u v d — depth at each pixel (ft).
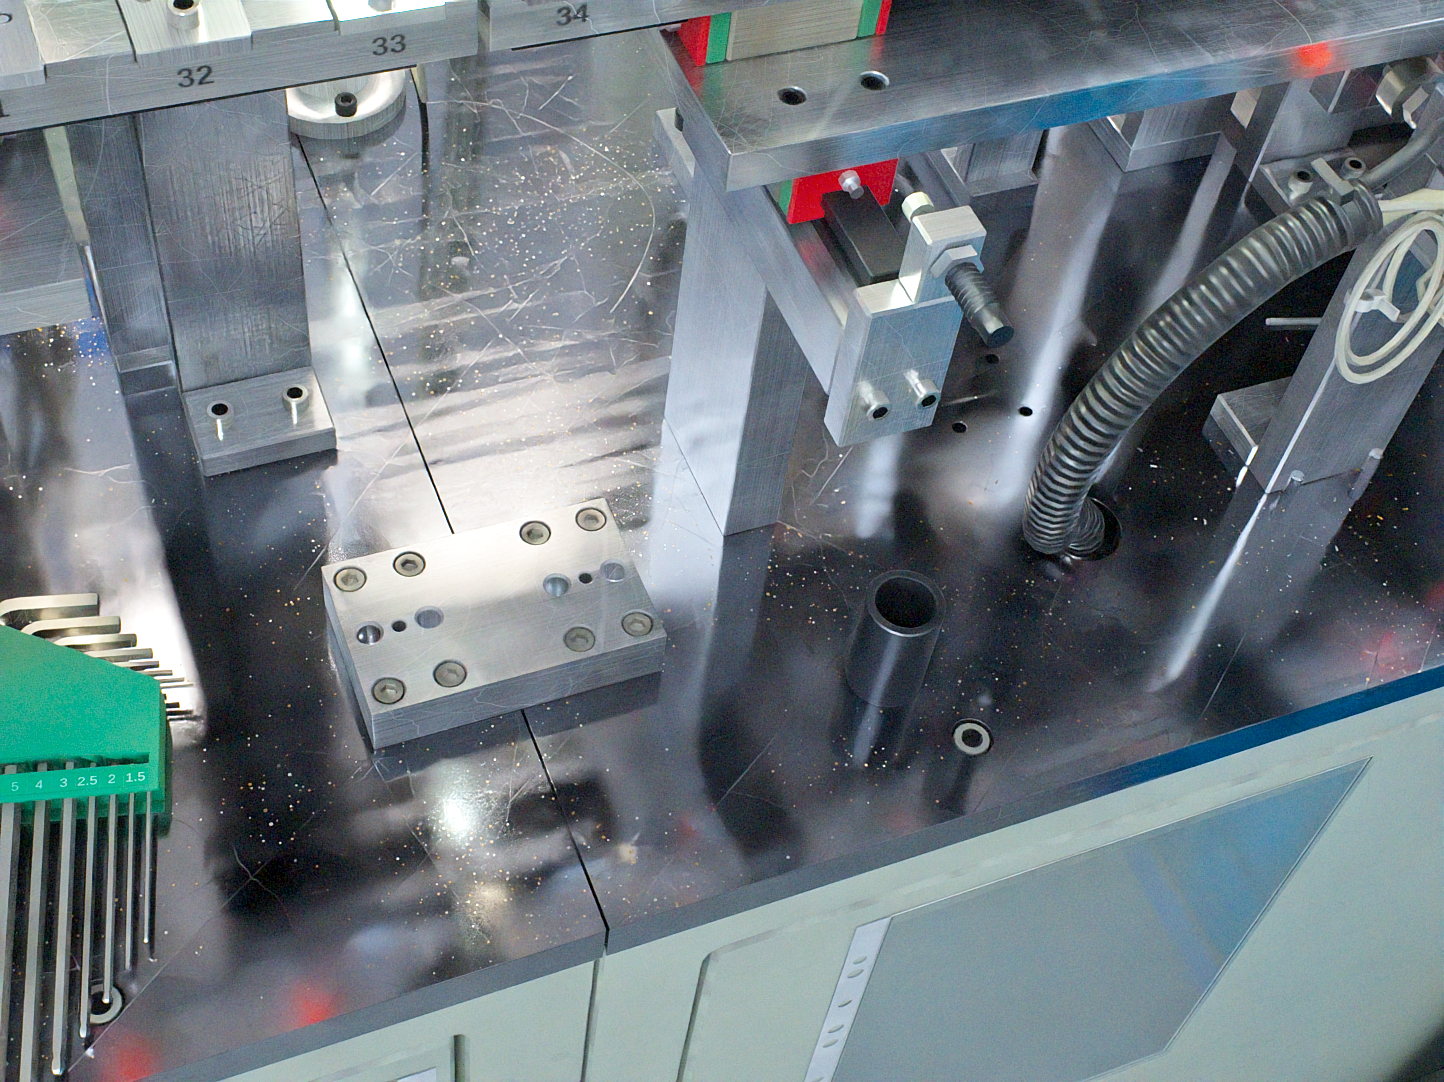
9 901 1.956
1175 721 2.280
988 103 1.854
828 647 2.293
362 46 1.642
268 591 2.258
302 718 2.158
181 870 2.030
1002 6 1.951
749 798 2.155
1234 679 2.327
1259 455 2.506
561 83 2.869
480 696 2.140
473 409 2.462
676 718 2.210
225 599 2.245
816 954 2.362
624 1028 2.310
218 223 2.194
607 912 2.052
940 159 2.806
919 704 2.257
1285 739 2.404
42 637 2.145
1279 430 2.452
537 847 2.090
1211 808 2.493
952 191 2.795
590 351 2.545
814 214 1.887
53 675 2.090
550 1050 2.275
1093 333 2.664
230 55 1.598
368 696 2.100
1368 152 2.969
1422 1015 3.920
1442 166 2.067
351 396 2.454
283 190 2.193
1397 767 2.652
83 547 2.268
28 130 1.646
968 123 1.862
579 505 2.292
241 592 2.253
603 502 2.299
